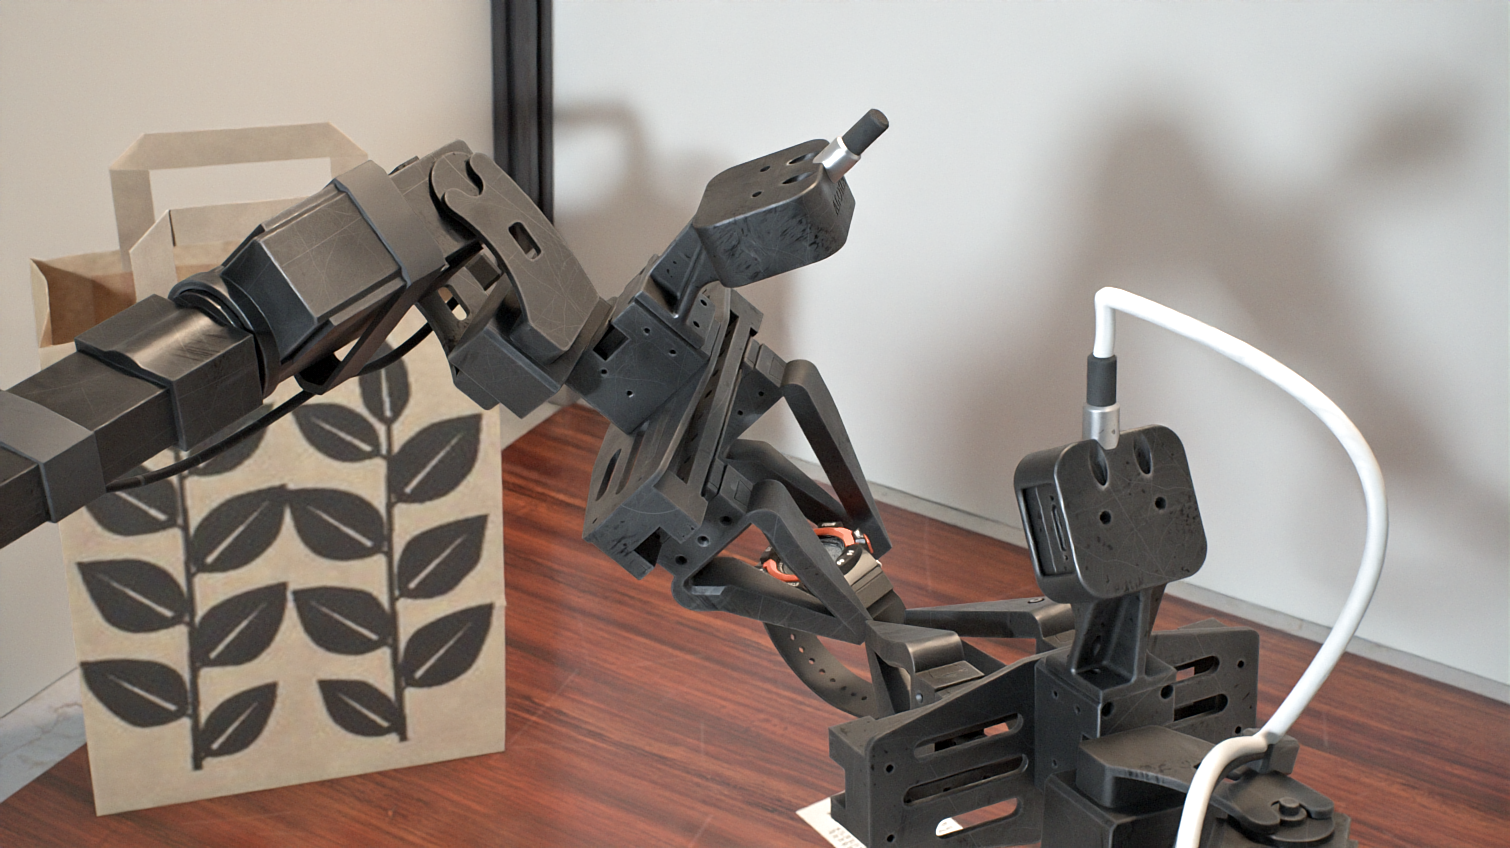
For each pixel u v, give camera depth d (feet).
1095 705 2.418
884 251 5.103
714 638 4.810
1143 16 4.584
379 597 4.230
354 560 4.182
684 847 4.244
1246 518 4.919
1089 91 4.706
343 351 3.995
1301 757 4.534
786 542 2.771
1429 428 4.631
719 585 2.824
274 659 4.226
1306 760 4.526
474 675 4.365
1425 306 4.534
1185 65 4.582
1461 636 4.780
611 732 4.528
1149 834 2.339
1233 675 2.645
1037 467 2.378
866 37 4.912
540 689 4.640
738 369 2.981
